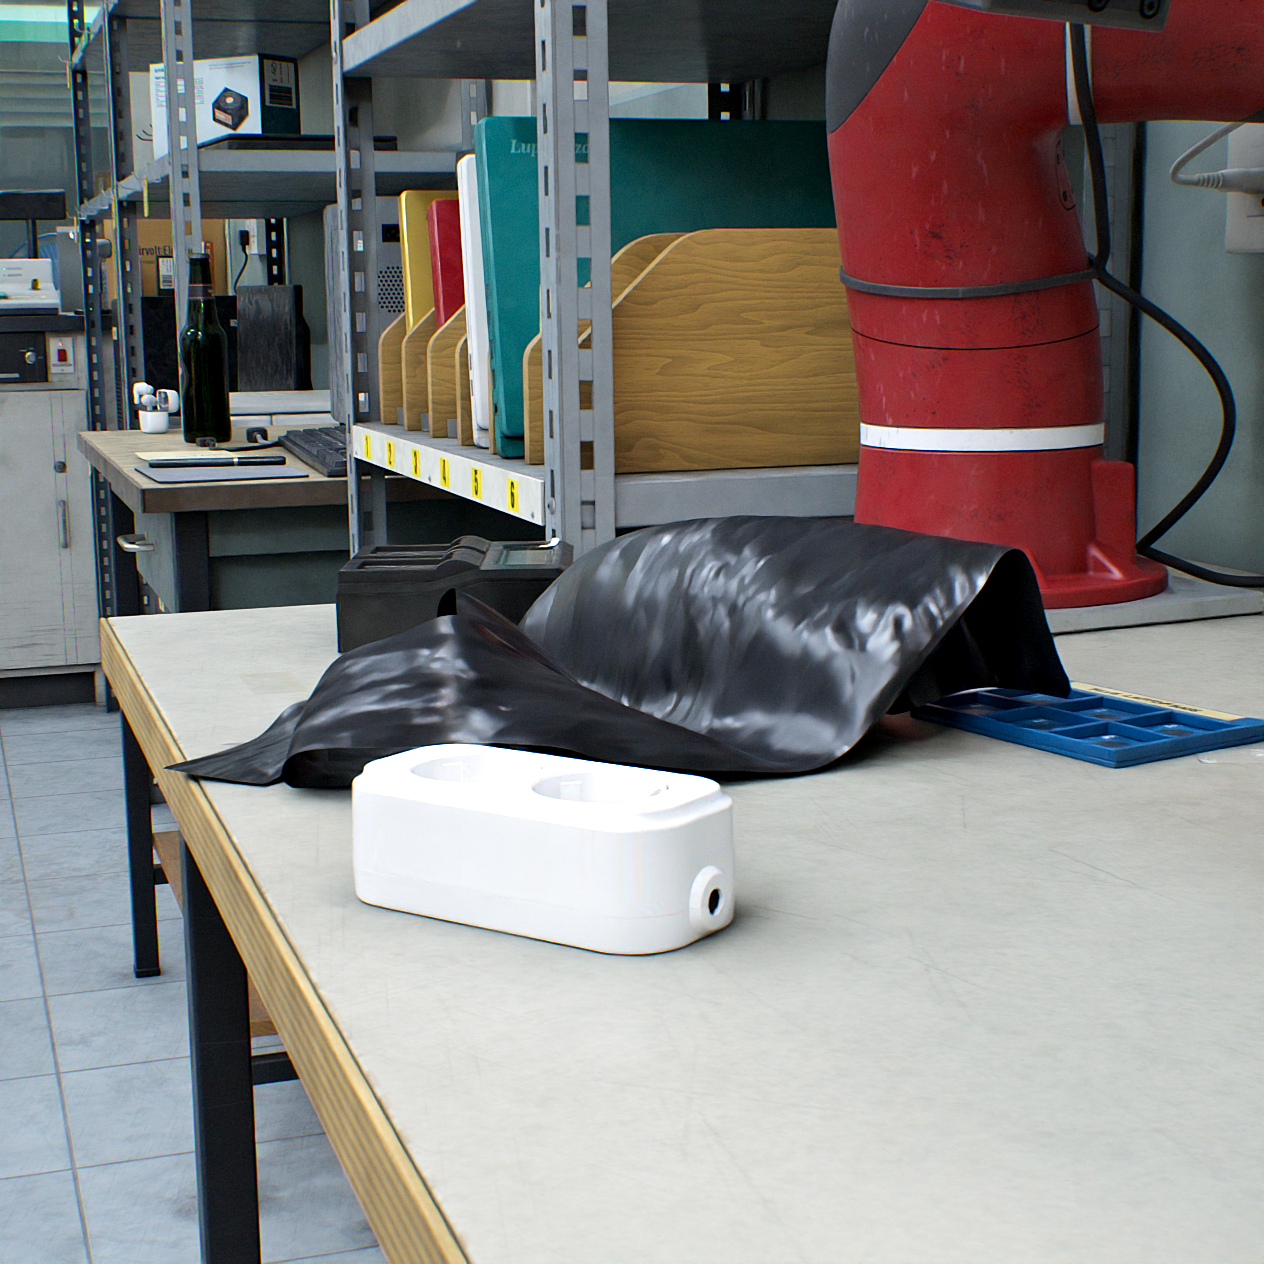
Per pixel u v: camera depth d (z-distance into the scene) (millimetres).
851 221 1123
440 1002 539
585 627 941
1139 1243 398
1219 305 1345
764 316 1399
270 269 4763
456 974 561
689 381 1389
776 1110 465
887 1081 481
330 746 745
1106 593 1104
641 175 1547
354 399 1986
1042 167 1093
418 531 2129
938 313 1106
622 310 1367
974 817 718
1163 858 664
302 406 3044
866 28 1053
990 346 1106
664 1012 529
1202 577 1236
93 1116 2422
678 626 878
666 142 1554
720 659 852
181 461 2184
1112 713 876
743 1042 507
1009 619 862
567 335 1302
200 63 3392
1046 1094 472
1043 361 1112
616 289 1467
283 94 3391
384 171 2961
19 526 4718
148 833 2884
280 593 2117
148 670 1023
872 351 1143
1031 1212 412
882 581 831
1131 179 1411
